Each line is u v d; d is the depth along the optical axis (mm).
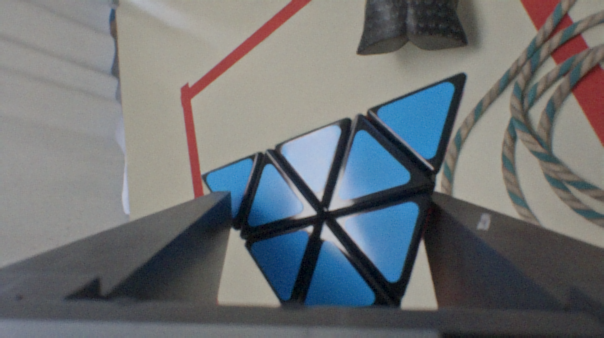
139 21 839
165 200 679
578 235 307
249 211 127
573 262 63
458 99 100
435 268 106
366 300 100
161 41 767
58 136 717
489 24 373
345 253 106
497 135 354
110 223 719
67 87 769
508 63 357
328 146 116
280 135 526
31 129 687
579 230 307
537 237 76
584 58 314
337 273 106
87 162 734
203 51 670
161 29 773
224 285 554
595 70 315
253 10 600
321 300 107
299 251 114
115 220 733
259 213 124
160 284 72
